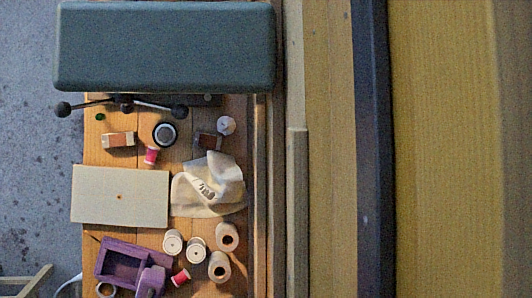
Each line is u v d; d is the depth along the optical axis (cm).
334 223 48.8
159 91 77.4
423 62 27.4
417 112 28.0
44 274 194.7
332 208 50.0
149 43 77.9
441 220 24.3
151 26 78.5
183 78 76.9
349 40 45.4
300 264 59.2
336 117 49.4
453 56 23.9
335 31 50.3
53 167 216.1
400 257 31.9
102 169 127.4
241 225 126.5
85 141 130.6
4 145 217.8
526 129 19.8
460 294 21.7
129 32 78.3
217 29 78.4
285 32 80.8
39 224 211.3
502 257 18.8
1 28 227.9
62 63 77.4
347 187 44.9
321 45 56.2
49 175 215.5
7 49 226.1
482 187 20.7
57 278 206.9
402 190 32.3
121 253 123.2
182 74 77.0
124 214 125.3
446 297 23.0
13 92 222.3
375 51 35.3
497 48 20.4
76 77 76.9
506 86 20.1
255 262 99.4
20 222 211.4
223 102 132.5
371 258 33.7
